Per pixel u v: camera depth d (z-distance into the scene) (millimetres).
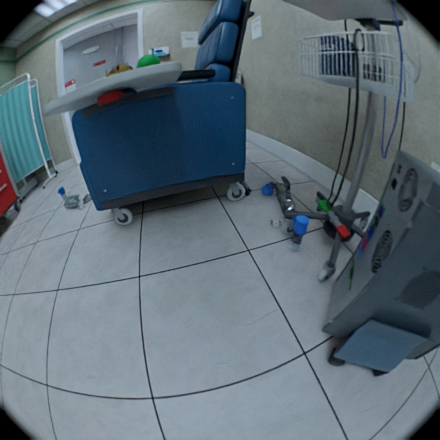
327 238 719
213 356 399
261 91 1447
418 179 132
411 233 140
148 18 1103
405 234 150
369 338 255
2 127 708
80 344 376
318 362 347
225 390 321
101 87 254
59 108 244
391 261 177
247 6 366
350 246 669
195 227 817
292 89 1054
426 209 113
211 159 752
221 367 373
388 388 190
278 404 274
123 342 413
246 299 535
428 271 131
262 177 1201
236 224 822
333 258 482
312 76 354
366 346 258
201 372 362
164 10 1070
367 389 226
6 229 916
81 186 1359
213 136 690
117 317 477
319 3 150
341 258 625
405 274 164
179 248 720
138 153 637
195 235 776
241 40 500
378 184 674
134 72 261
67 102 237
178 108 578
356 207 854
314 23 502
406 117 375
